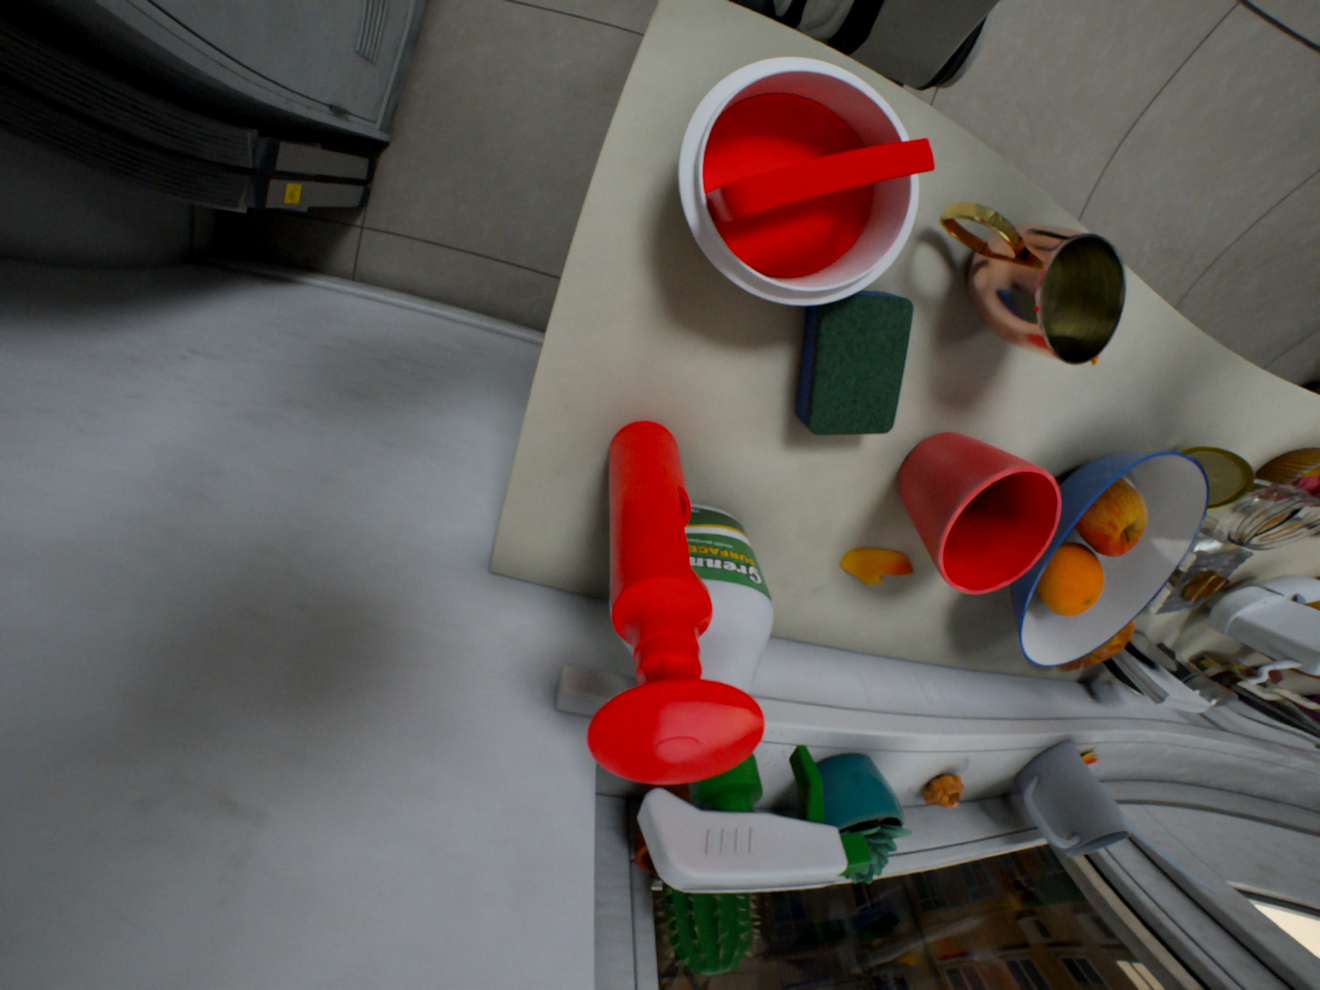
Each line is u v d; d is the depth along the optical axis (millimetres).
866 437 366
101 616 219
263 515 364
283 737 226
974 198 277
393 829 212
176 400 440
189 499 337
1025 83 864
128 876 144
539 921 196
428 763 253
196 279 807
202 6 400
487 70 862
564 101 914
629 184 275
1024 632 414
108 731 177
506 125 932
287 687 253
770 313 318
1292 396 361
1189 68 867
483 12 788
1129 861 421
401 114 891
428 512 453
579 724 315
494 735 286
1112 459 326
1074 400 355
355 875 181
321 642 292
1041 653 415
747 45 232
